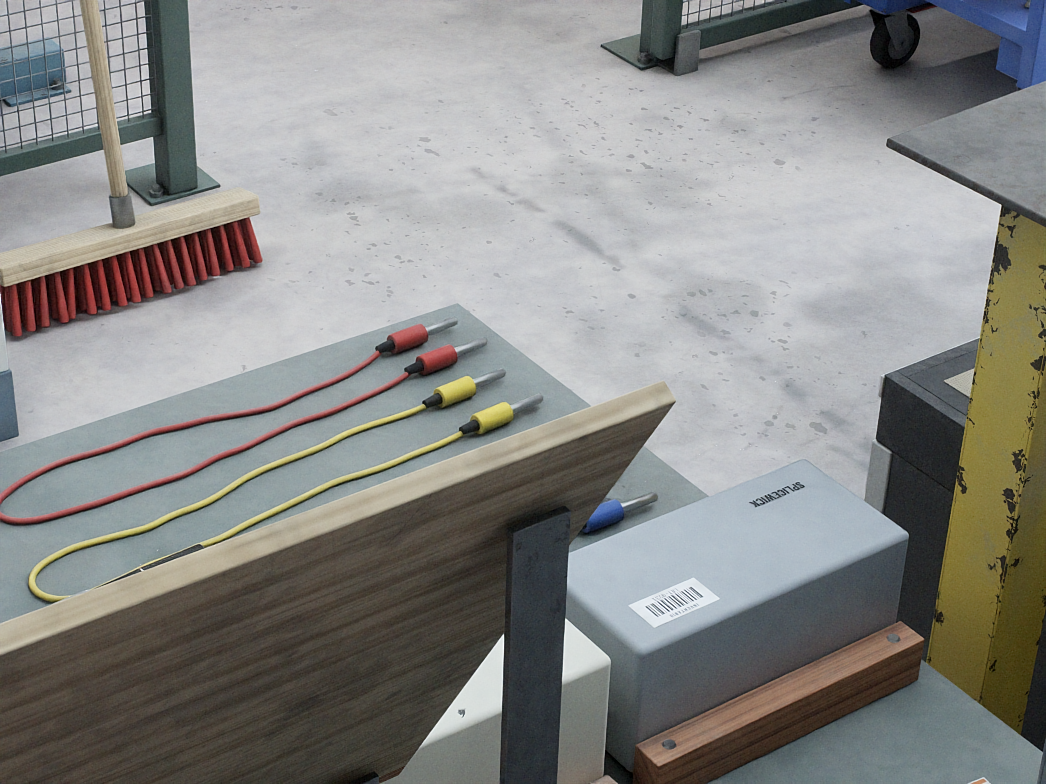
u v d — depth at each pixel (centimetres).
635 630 114.1
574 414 71.7
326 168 352.0
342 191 345.5
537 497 74.6
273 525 66.2
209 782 84.8
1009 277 130.0
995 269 130.7
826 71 388.9
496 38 396.8
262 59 386.3
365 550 70.0
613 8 409.8
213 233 322.1
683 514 122.8
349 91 376.3
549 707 79.9
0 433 283.8
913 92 382.5
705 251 332.6
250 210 319.5
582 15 406.7
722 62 390.8
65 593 129.9
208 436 144.2
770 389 300.6
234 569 65.2
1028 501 136.0
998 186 122.6
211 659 71.6
